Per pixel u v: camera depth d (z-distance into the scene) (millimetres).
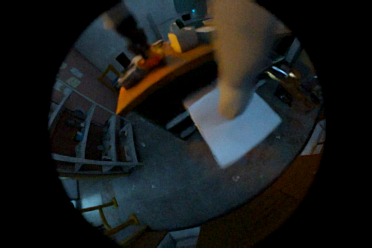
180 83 708
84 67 962
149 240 429
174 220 715
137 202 934
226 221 458
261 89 1040
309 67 545
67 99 430
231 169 815
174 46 338
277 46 585
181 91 790
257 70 96
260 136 218
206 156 964
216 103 314
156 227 699
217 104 311
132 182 1102
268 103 928
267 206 340
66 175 305
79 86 816
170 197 870
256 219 301
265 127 221
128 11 85
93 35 753
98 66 1389
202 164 941
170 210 790
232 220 434
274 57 604
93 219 899
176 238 513
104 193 1173
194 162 979
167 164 1067
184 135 1030
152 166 1118
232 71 123
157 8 796
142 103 510
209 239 327
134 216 807
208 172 883
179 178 948
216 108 306
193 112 330
